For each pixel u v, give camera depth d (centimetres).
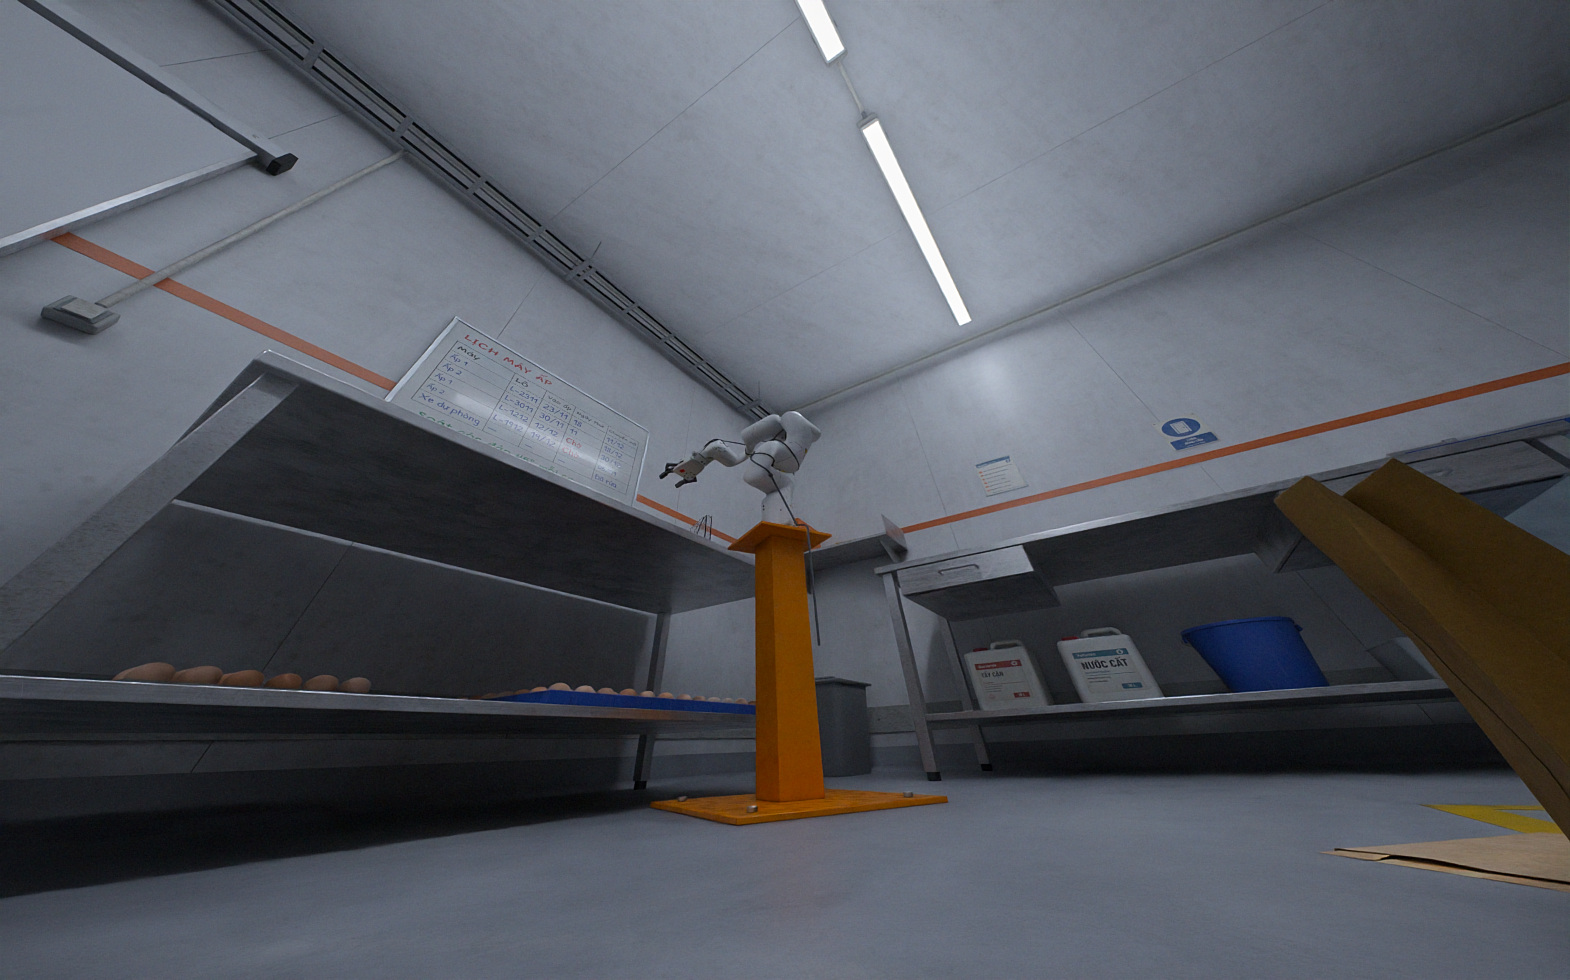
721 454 178.0
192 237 132.8
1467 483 117.1
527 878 43.3
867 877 39.1
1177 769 150.4
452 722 88.7
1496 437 118.9
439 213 210.7
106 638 92.8
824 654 261.7
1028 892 33.6
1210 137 234.7
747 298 308.4
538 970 24.2
